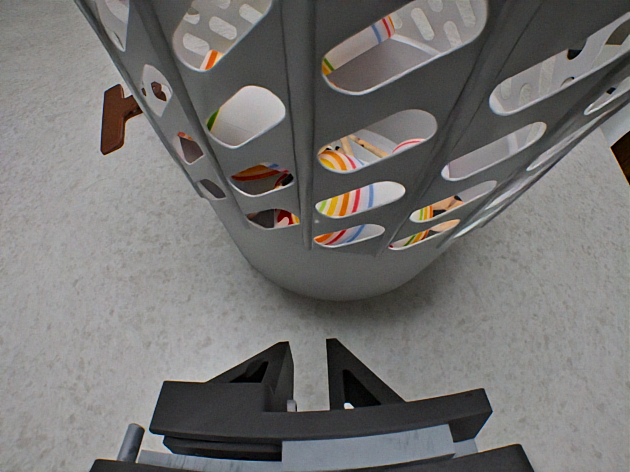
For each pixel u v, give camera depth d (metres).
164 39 0.054
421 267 0.193
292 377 0.125
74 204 0.268
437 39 0.221
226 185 0.106
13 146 0.313
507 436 0.179
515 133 0.178
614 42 1.076
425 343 0.217
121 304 0.222
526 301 0.233
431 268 0.247
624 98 0.061
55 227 0.254
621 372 0.200
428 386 0.201
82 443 0.167
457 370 0.206
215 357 0.208
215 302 0.228
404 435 0.066
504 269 0.247
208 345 0.212
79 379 0.189
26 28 0.489
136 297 0.226
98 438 0.170
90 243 0.247
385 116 0.060
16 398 0.178
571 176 0.311
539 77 0.154
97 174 0.288
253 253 0.192
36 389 0.182
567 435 0.178
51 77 0.396
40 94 0.372
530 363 0.206
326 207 0.155
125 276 0.234
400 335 0.220
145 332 0.213
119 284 0.230
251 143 0.078
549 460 0.170
